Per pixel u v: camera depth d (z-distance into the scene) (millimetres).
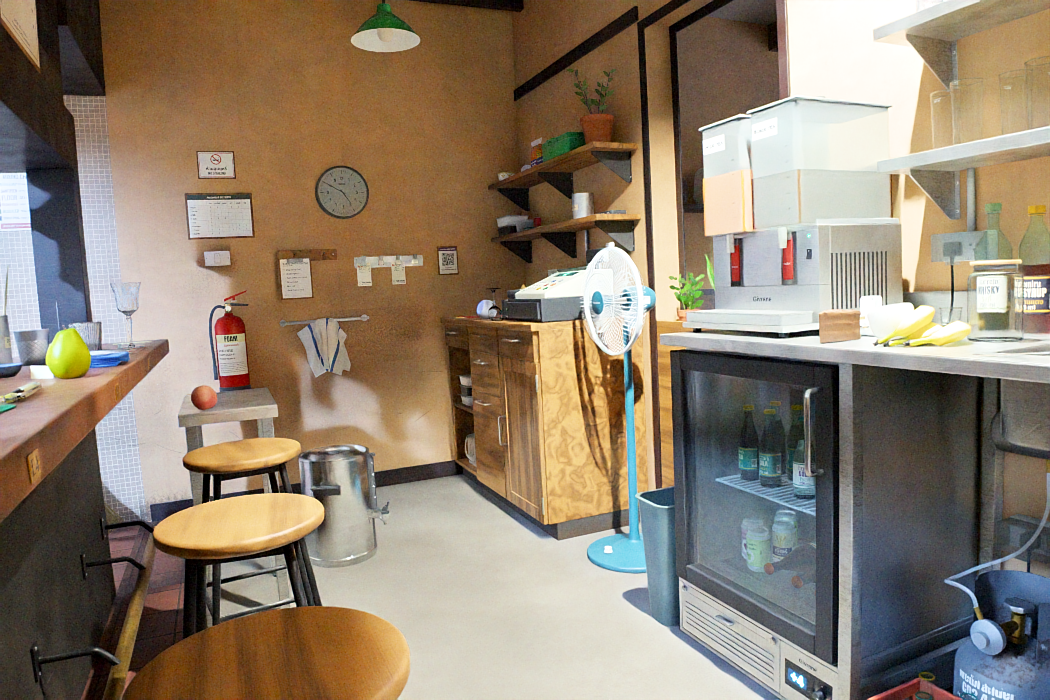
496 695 1854
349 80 3740
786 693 1686
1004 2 1432
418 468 4021
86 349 1283
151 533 2522
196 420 2180
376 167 3829
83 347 1276
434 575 2674
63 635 1795
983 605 1545
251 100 3554
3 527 1427
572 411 2953
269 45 3569
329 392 3808
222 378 3456
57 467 1933
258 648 846
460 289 4064
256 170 3587
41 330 1668
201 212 3486
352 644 846
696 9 2790
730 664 1936
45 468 742
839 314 1515
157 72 3373
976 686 1443
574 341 2936
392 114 3843
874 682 1523
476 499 3618
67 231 2385
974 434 1660
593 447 3005
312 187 3703
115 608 2484
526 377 2992
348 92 3742
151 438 3473
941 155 1544
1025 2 1433
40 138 1937
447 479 4029
